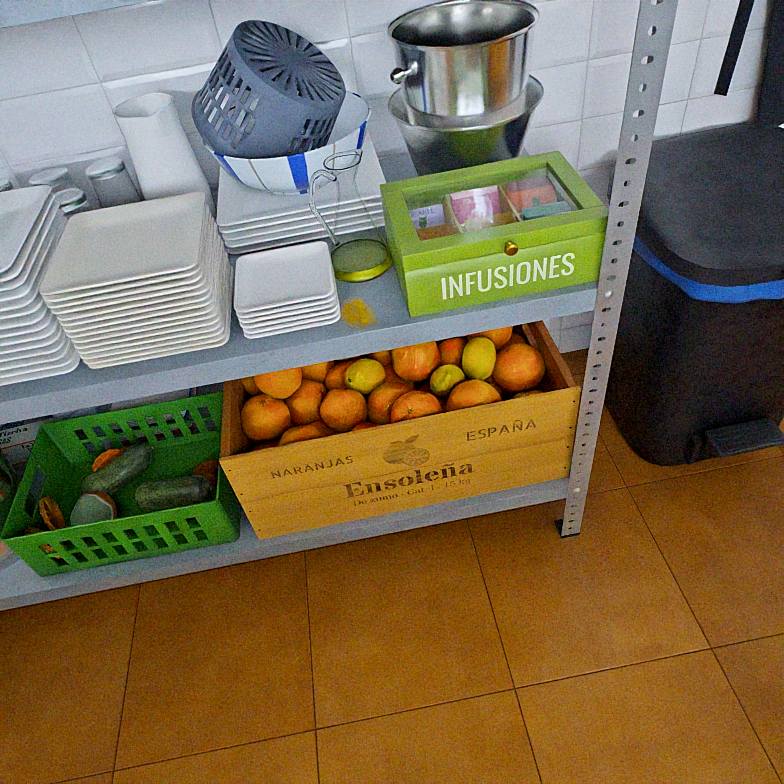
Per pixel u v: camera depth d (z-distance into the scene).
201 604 1.207
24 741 1.068
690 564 1.145
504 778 0.945
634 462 1.316
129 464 1.188
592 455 1.036
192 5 0.933
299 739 1.018
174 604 1.214
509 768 0.953
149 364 0.789
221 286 0.798
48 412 0.795
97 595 1.248
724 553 1.152
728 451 1.152
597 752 0.954
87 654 1.163
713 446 1.173
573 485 1.090
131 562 1.092
